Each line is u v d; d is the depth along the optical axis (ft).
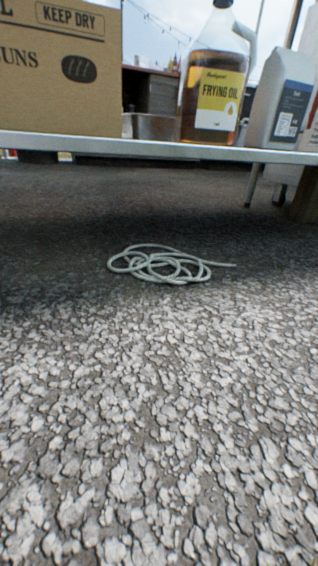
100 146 1.595
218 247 2.533
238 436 0.893
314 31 3.450
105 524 0.669
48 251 2.178
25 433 0.855
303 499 0.745
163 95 8.212
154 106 8.284
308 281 2.004
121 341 1.274
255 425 0.932
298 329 1.453
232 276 1.990
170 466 0.796
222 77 1.700
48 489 0.726
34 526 0.657
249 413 0.973
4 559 0.603
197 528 0.674
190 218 3.435
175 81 8.129
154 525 0.673
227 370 1.154
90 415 0.925
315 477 0.798
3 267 1.873
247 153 1.974
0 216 2.967
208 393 1.040
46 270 1.876
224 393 1.045
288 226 3.428
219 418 0.947
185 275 1.951
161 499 0.722
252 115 2.155
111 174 7.005
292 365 1.206
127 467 0.786
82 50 1.480
